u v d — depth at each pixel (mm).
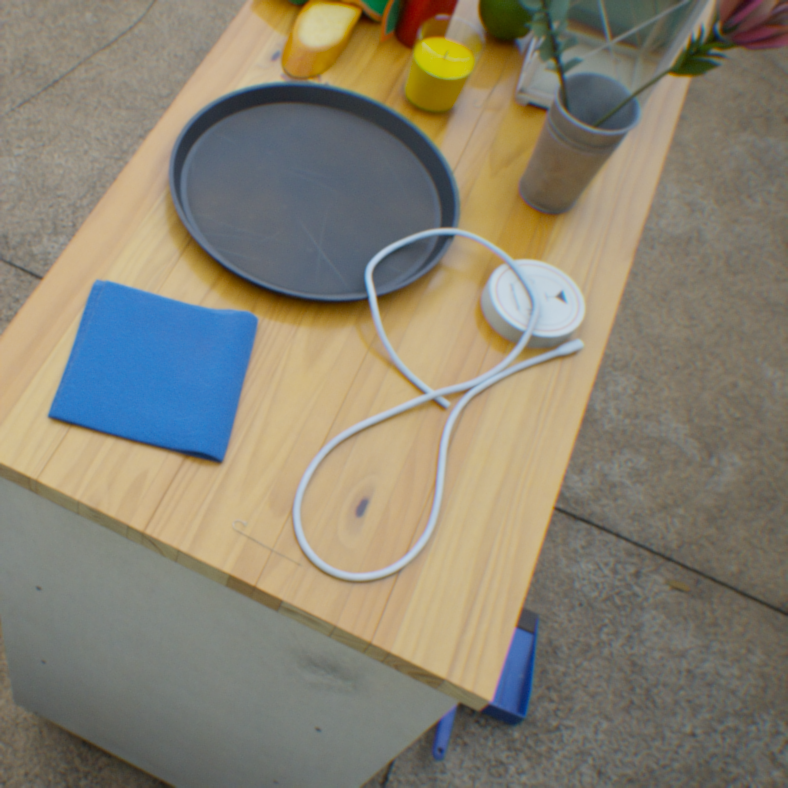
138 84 2399
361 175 1063
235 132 1078
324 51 1137
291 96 1107
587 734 1693
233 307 965
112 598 1024
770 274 2268
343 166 1067
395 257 1009
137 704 1275
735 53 2663
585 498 1927
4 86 2355
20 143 2267
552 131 992
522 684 1724
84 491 852
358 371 940
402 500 875
